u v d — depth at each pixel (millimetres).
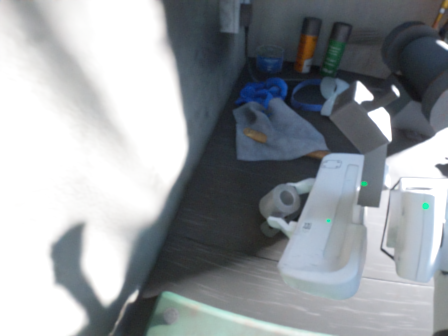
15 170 89
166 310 211
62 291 128
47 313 113
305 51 582
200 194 358
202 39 308
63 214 127
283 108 459
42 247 111
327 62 579
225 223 320
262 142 417
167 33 209
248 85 549
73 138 126
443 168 356
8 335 81
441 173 348
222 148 429
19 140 89
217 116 516
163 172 282
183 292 254
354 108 108
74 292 141
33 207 103
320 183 231
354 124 114
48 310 114
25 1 69
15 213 91
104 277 181
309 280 143
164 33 203
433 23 402
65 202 128
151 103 216
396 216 139
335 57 551
